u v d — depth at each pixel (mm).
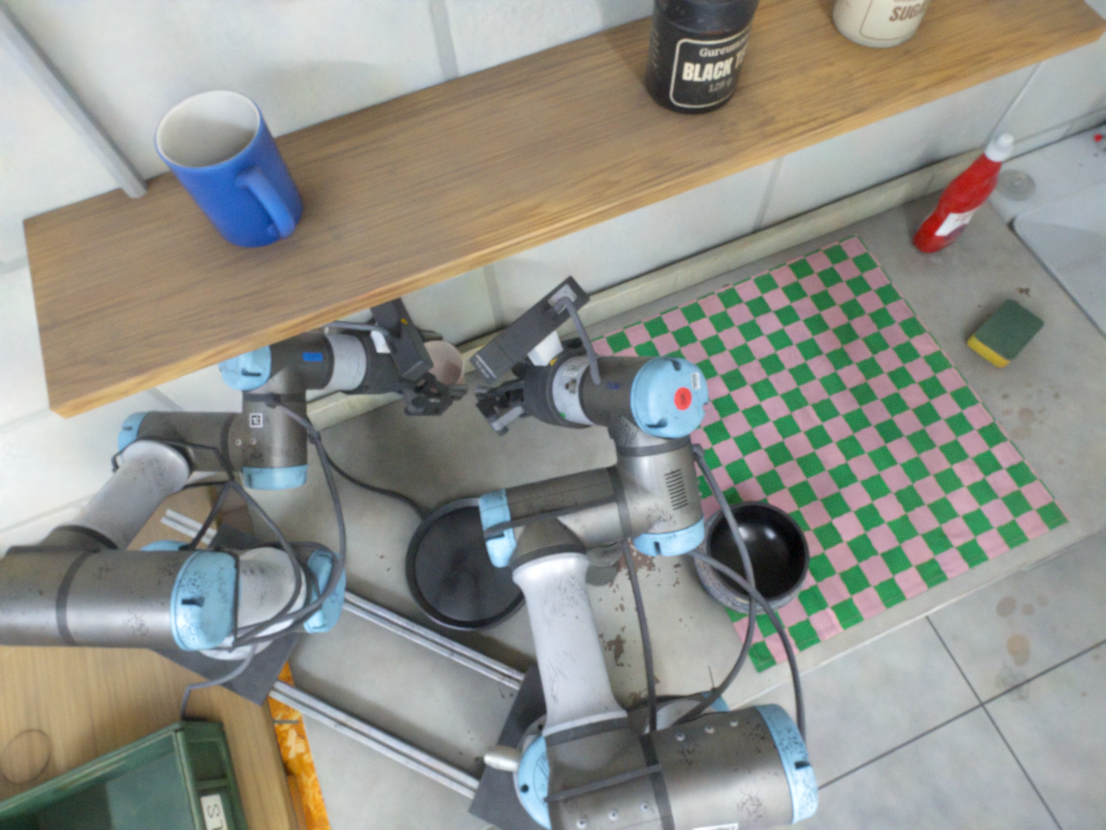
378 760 887
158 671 975
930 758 1671
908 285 1151
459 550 976
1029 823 1612
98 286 585
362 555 993
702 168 619
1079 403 1059
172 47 549
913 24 658
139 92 568
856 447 1038
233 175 520
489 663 911
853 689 1736
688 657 927
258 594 657
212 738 898
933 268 1163
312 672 931
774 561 959
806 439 1045
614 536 575
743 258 1150
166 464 687
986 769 1658
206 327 566
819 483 1018
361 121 652
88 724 950
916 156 1165
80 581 531
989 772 1656
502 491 580
